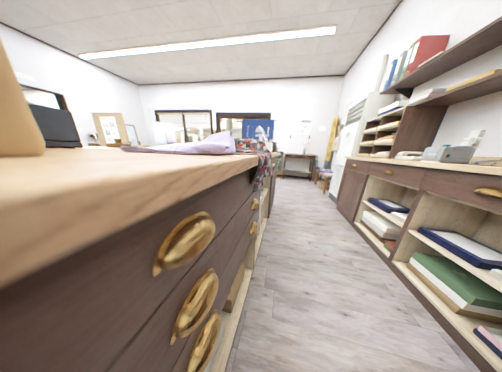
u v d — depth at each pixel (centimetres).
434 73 118.2
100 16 224.9
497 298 63.4
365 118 179.6
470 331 62.0
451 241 75.9
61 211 5.2
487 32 78.4
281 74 364.8
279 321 69.2
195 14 212.5
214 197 22.7
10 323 5.9
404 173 98.4
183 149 26.5
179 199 11.1
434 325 71.1
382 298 83.3
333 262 108.9
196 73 383.3
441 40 116.3
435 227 89.9
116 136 267.3
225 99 429.3
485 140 88.6
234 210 33.5
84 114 359.7
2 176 5.7
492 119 86.6
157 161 13.7
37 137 12.0
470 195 62.9
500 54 86.2
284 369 54.0
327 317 72.0
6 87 10.4
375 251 122.7
